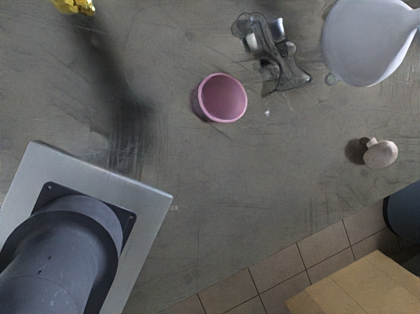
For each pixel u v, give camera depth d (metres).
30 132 0.367
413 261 1.565
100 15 0.366
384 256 1.565
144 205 0.395
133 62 0.382
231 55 0.407
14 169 0.369
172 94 0.397
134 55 0.381
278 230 0.460
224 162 0.426
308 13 0.422
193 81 0.401
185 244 0.430
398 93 0.471
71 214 0.305
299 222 0.465
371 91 0.460
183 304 1.423
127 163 0.397
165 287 0.433
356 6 0.401
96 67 0.373
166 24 0.384
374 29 0.384
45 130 0.371
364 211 1.570
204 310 1.453
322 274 1.569
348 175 0.472
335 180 0.469
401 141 0.485
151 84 0.390
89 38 0.367
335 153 0.462
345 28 0.405
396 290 1.377
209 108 0.404
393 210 1.525
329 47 0.425
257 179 0.440
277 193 0.450
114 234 0.333
